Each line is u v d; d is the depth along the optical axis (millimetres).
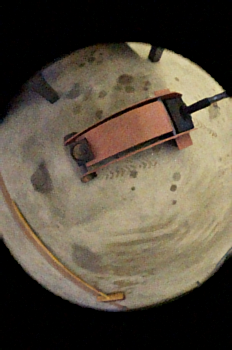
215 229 556
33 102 385
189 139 379
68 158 450
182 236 545
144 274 608
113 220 508
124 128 311
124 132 314
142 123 301
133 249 549
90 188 476
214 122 425
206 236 561
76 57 342
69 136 369
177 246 560
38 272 631
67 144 394
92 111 415
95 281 619
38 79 217
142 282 632
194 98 403
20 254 586
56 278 631
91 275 602
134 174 469
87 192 480
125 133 314
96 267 579
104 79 385
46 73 351
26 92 365
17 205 489
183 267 619
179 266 611
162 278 635
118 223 512
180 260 594
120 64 367
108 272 592
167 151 454
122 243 538
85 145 319
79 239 530
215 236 571
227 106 400
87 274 600
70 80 376
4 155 429
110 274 598
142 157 457
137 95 405
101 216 503
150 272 602
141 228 521
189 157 460
